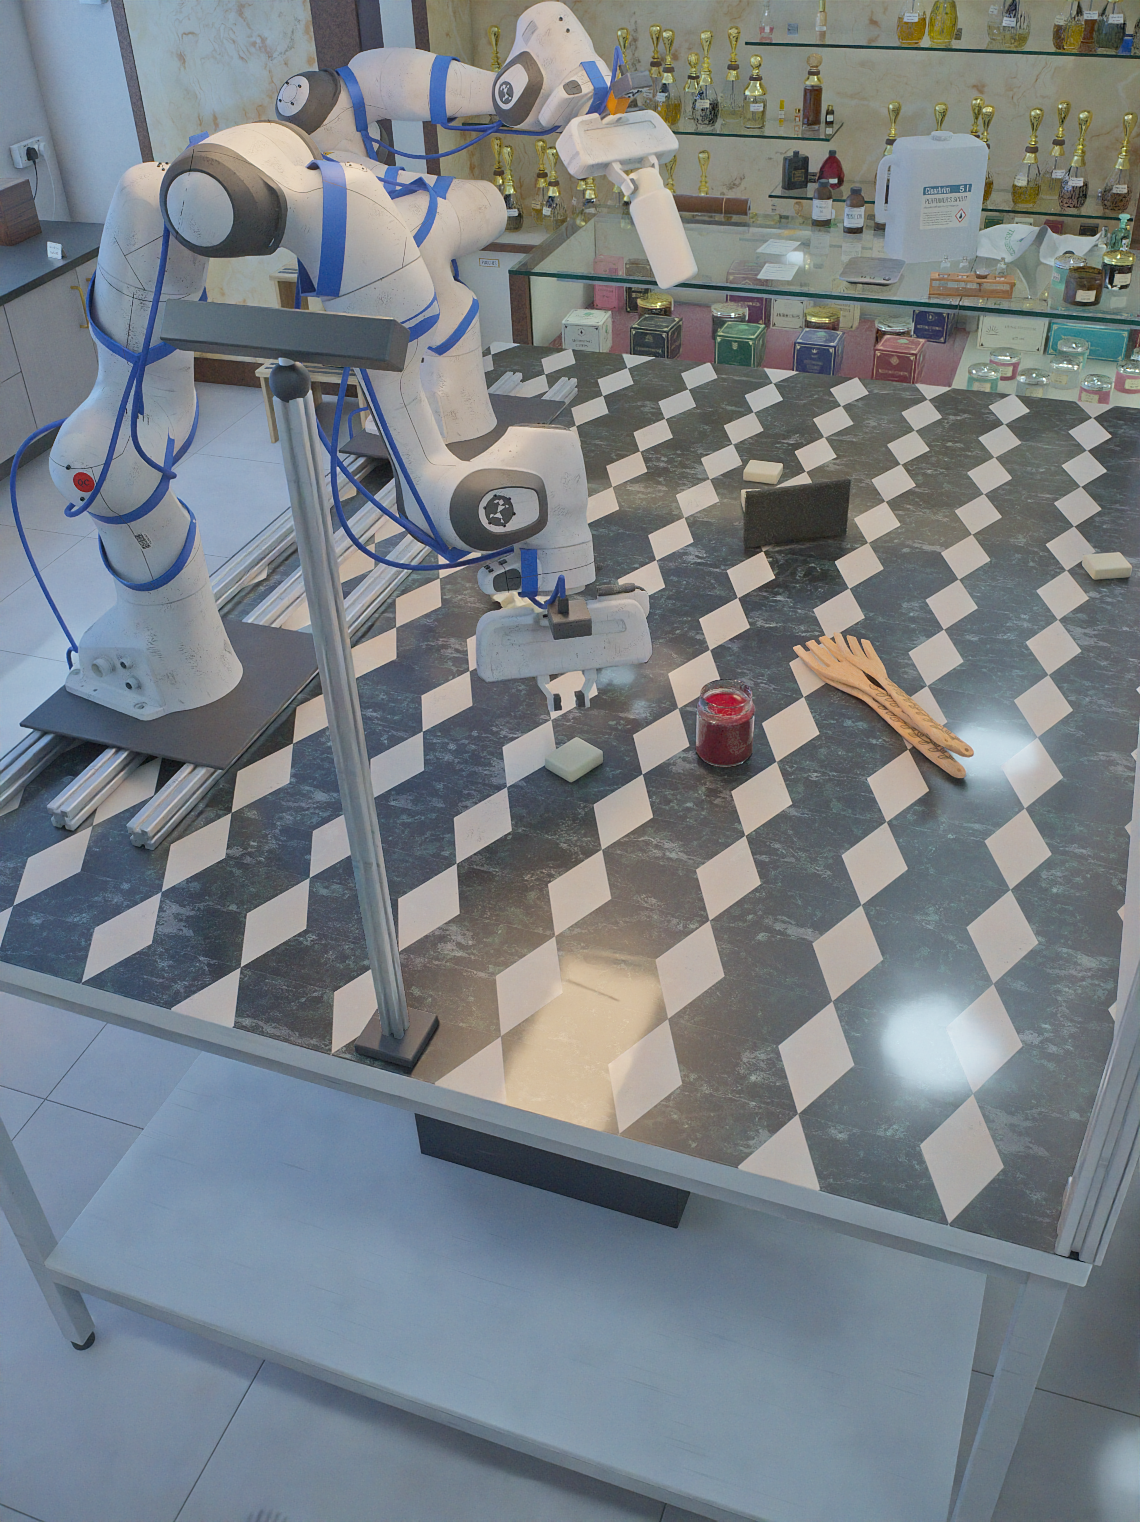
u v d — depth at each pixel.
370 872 1.162
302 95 2.199
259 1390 1.923
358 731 1.089
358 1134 1.993
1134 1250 2.046
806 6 3.911
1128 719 1.666
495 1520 1.769
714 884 1.457
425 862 1.503
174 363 1.465
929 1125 1.197
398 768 1.641
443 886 1.471
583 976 1.357
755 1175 1.166
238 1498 1.802
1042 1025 1.283
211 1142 1.990
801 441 2.340
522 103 2.052
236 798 1.606
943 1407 1.634
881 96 3.983
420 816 1.567
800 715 1.698
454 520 1.448
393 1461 1.836
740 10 3.975
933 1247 1.154
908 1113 1.209
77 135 4.951
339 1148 1.974
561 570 1.516
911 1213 1.127
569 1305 1.763
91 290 1.438
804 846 1.501
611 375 2.610
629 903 1.439
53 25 4.731
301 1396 1.914
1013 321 3.145
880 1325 1.723
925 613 1.879
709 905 1.432
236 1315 1.767
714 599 1.929
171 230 1.301
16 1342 1.992
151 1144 1.991
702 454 2.312
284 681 1.735
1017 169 3.973
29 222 4.618
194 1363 1.958
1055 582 1.933
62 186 5.092
